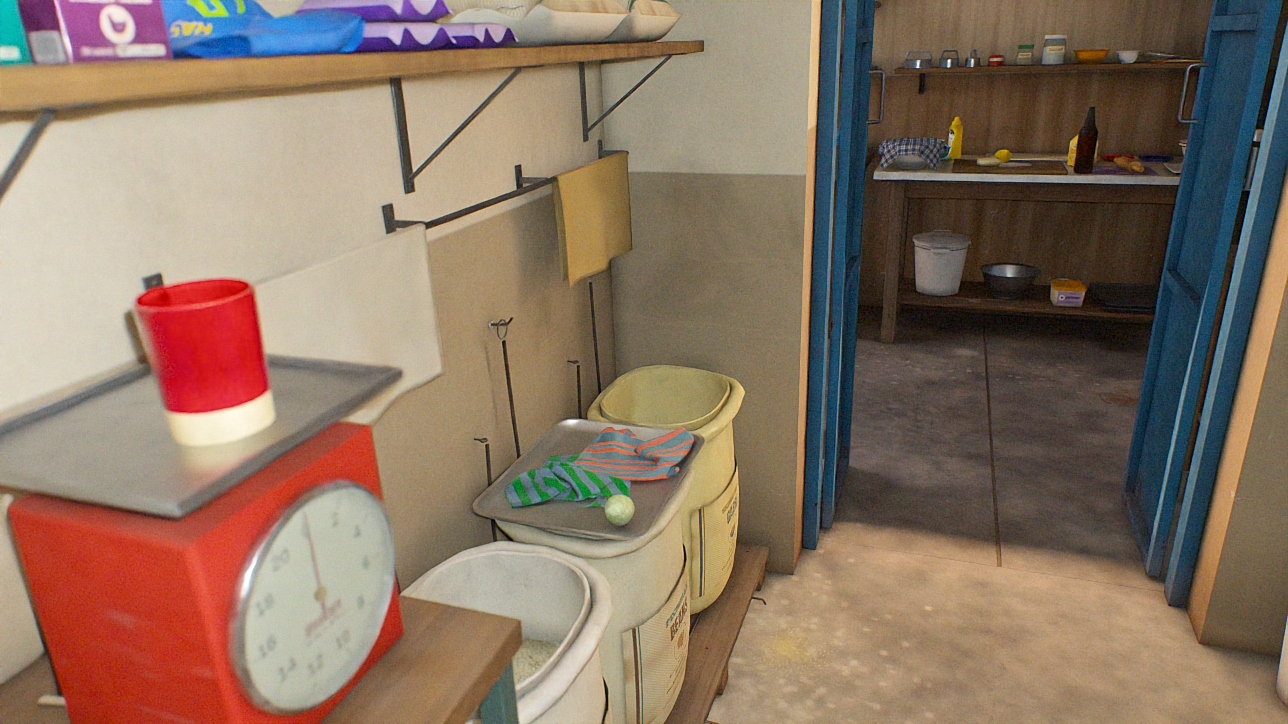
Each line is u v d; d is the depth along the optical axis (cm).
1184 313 224.9
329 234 118.8
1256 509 188.9
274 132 107.5
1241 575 194.9
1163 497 219.2
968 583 228.9
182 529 60.7
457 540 159.1
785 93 191.3
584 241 184.5
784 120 193.5
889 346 403.7
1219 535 196.5
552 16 124.0
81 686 69.7
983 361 381.4
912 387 356.2
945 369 373.9
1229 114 202.9
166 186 93.4
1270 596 194.4
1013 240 429.3
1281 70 173.9
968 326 427.1
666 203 209.7
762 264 207.0
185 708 65.8
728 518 201.2
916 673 197.4
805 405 228.4
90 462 62.1
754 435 223.9
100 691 69.0
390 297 121.2
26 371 80.7
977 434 312.9
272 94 106.7
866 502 270.1
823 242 214.2
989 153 412.7
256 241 106.3
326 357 108.8
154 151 91.6
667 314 220.0
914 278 440.2
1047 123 406.2
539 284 182.2
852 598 224.4
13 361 79.5
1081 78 395.2
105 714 70.0
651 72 187.3
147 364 79.4
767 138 196.1
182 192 95.4
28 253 80.0
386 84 127.7
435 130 140.8
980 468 288.6
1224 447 198.6
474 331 158.3
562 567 136.6
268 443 64.2
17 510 64.5
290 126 110.0
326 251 118.5
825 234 213.4
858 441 310.7
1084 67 374.4
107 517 62.7
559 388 196.7
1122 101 393.0
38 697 78.6
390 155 130.1
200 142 97.1
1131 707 185.4
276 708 66.9
